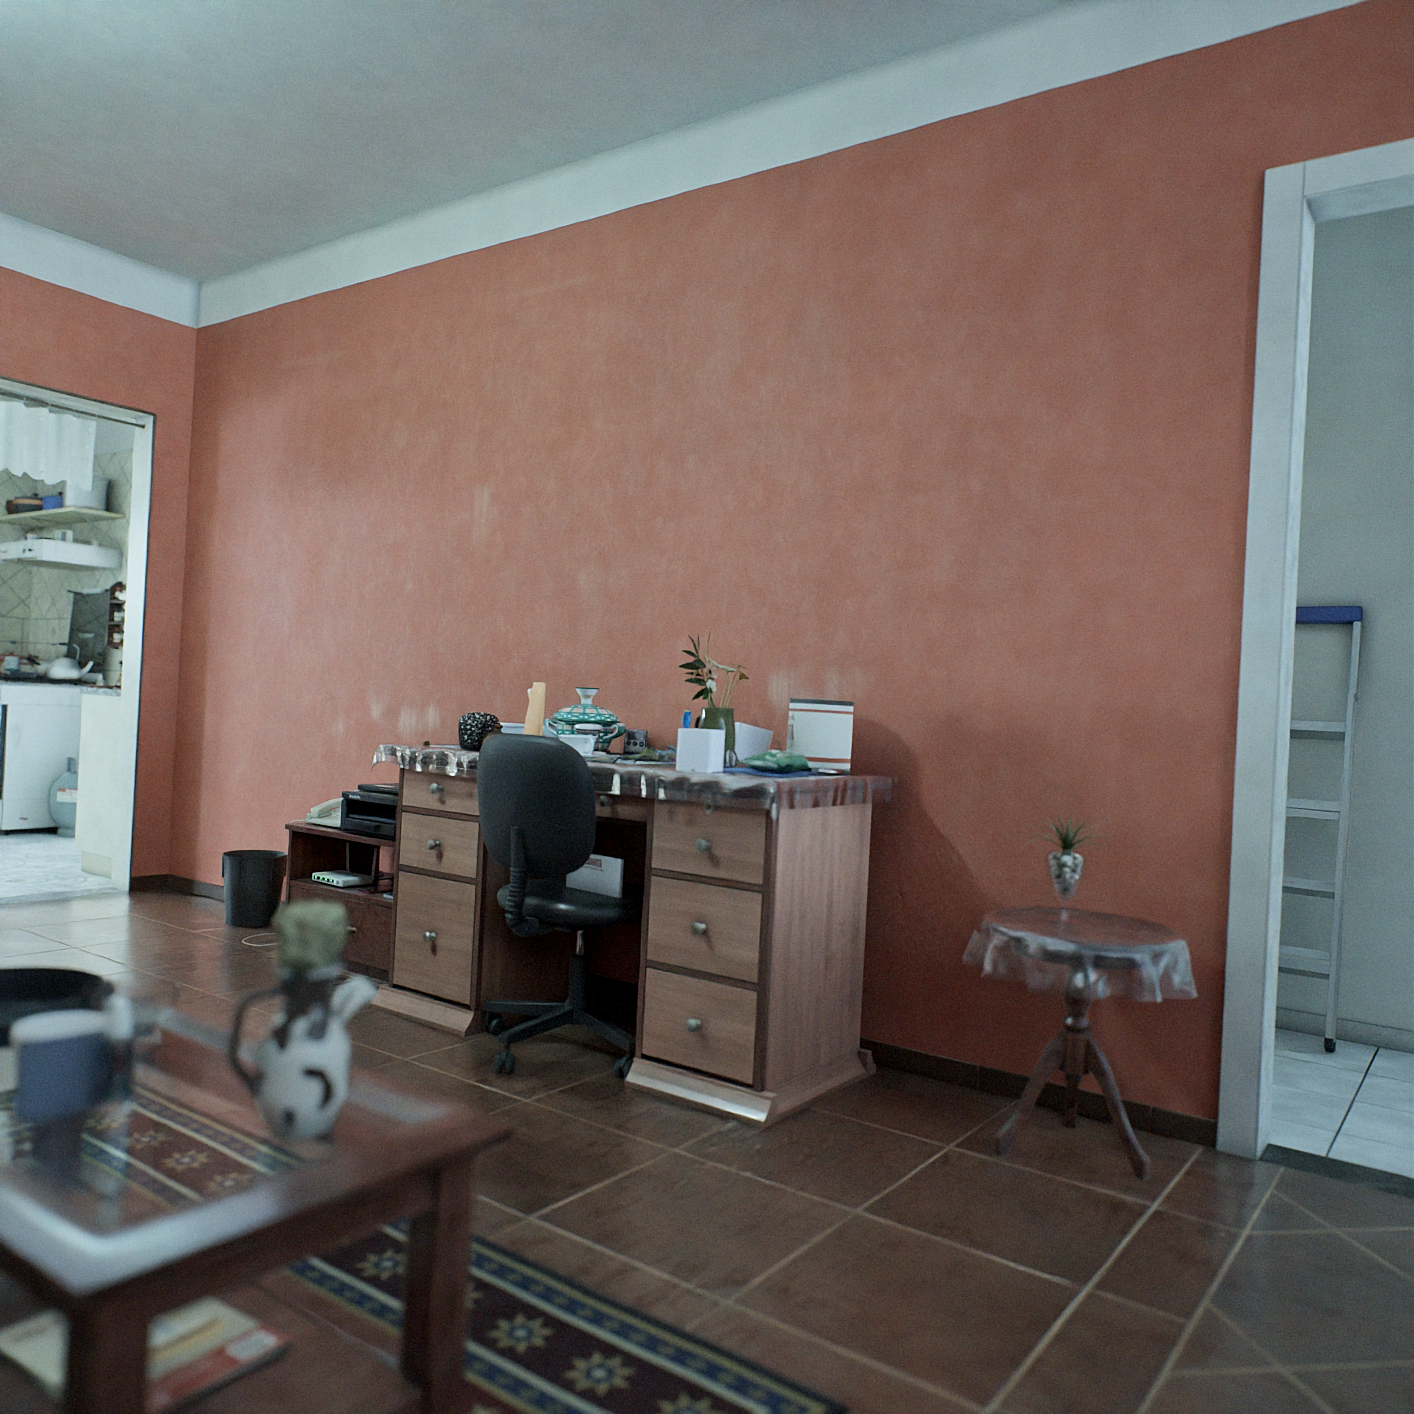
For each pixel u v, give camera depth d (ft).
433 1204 4.249
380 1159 3.943
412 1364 4.288
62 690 22.153
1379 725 11.579
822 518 10.566
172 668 16.852
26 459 15.376
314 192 13.673
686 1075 8.917
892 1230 6.824
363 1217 3.985
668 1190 7.225
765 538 10.928
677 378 11.615
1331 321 11.949
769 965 8.563
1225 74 8.631
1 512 24.520
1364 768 11.645
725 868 8.779
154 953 12.790
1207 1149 8.419
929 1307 5.951
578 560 12.330
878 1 9.473
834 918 9.352
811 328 10.701
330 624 14.835
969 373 9.762
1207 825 8.537
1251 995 8.298
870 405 10.310
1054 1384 5.313
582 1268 6.176
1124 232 9.034
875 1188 7.417
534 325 12.833
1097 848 9.005
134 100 11.715
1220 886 8.471
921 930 9.858
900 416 10.131
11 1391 4.112
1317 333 12.023
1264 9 8.480
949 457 9.845
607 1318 5.631
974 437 9.717
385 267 14.400
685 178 11.630
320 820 12.889
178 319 16.709
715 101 11.163
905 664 10.027
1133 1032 8.801
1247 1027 8.307
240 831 15.874
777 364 10.910
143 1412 3.335
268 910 14.561
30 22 10.407
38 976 5.690
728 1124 8.437
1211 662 8.557
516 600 12.861
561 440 12.533
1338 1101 9.687
